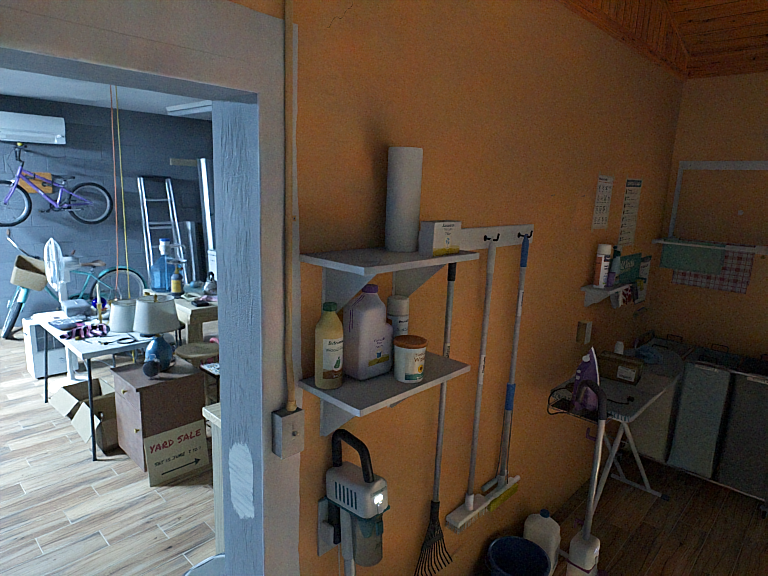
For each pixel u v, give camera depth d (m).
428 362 1.510
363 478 1.384
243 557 1.441
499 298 2.038
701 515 2.951
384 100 1.391
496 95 1.778
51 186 5.694
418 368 1.341
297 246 1.259
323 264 1.202
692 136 3.316
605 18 2.252
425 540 1.846
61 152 5.996
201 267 7.409
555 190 2.236
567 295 2.528
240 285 1.268
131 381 3.007
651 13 2.669
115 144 6.404
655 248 3.489
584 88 2.272
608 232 2.790
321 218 1.300
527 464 2.525
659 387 2.495
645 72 2.784
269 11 1.097
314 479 1.444
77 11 0.845
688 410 3.160
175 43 0.967
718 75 3.164
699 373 3.090
